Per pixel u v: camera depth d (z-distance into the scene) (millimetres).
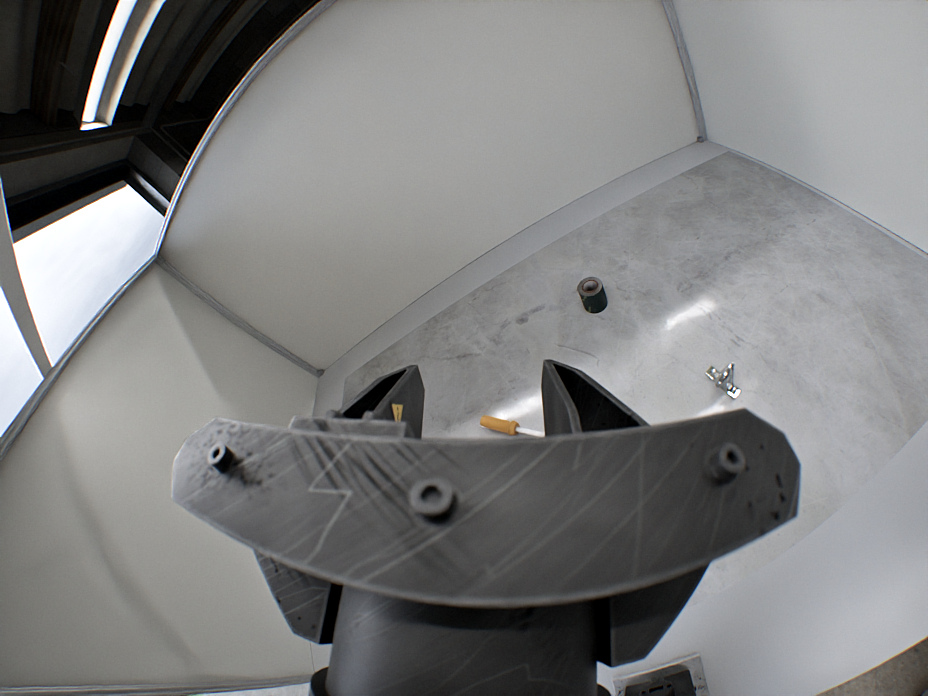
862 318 126
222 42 712
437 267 812
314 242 670
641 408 359
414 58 371
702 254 394
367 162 549
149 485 307
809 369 190
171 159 894
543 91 459
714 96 334
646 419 347
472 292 734
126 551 176
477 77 426
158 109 594
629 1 218
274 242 633
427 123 503
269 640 318
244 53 939
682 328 370
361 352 922
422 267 803
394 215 669
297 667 308
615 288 488
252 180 486
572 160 608
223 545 403
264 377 803
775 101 179
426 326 773
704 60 263
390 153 544
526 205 703
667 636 157
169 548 272
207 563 335
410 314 858
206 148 365
